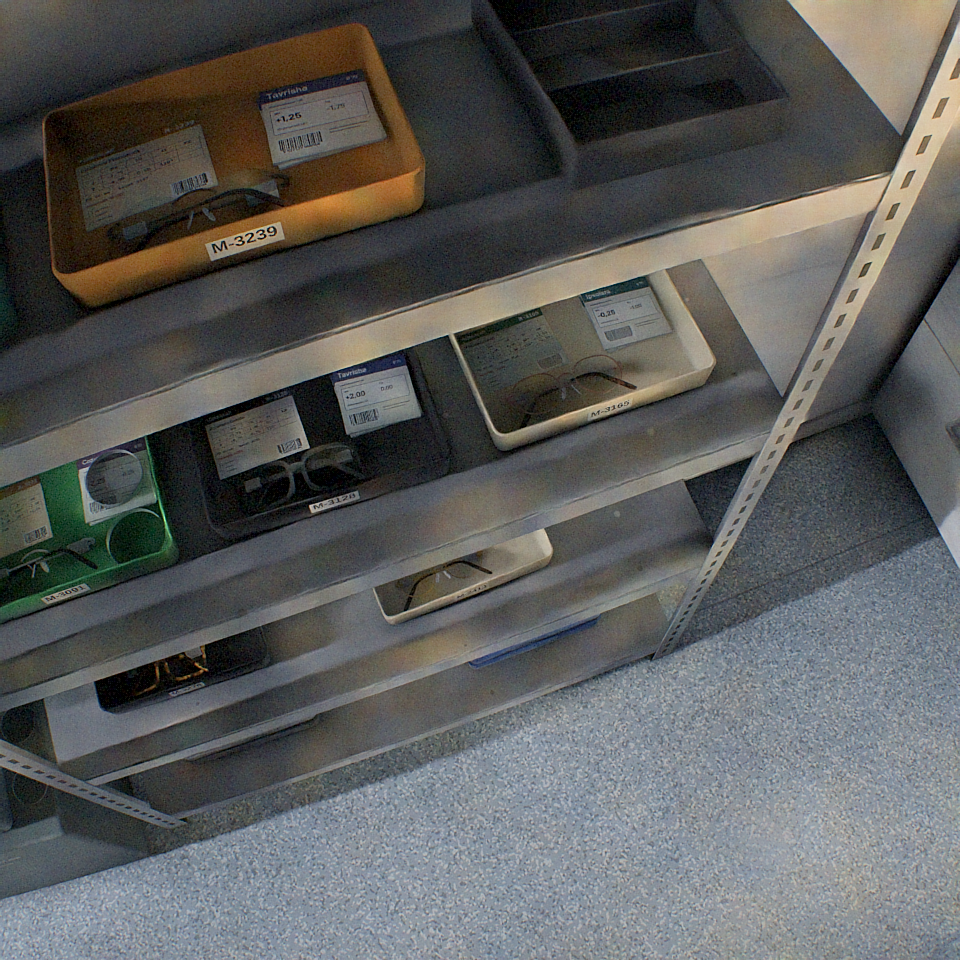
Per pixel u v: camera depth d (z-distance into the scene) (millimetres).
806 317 1579
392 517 1000
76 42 694
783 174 671
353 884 1679
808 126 693
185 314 623
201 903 1660
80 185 671
